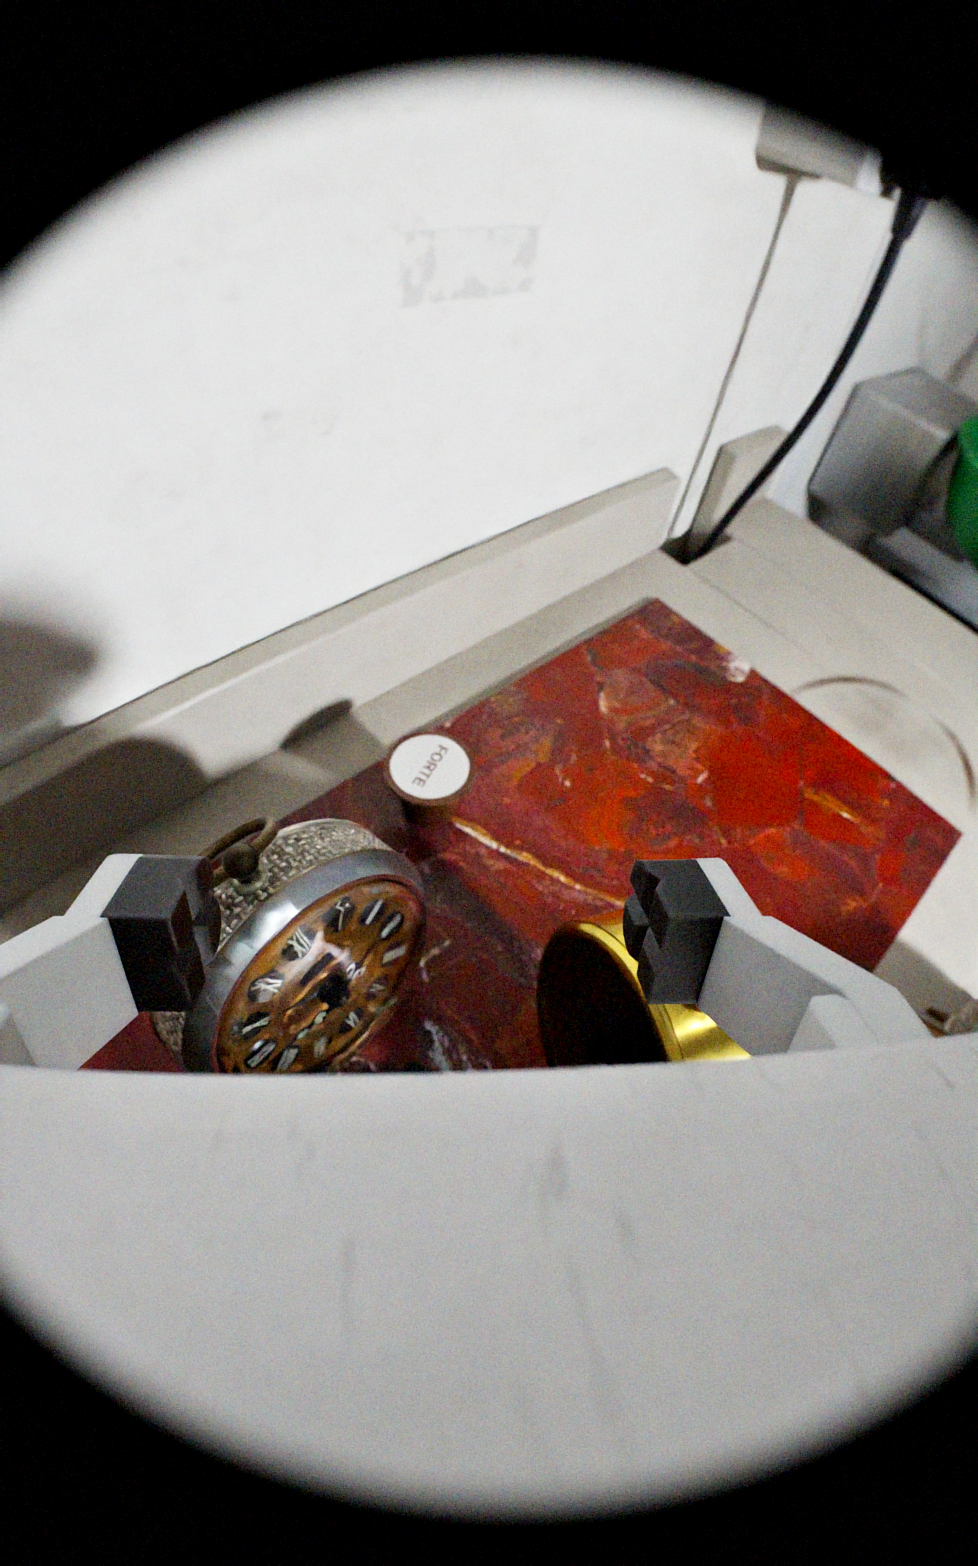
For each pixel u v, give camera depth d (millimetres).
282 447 201
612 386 291
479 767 283
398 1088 53
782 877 269
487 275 206
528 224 201
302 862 151
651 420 331
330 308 179
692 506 431
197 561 207
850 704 343
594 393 286
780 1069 57
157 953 83
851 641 376
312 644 250
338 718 293
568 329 248
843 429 502
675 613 363
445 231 184
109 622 198
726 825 281
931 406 474
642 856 267
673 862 102
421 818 251
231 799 261
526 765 287
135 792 234
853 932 258
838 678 353
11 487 150
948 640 392
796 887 267
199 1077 52
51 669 194
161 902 83
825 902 265
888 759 322
